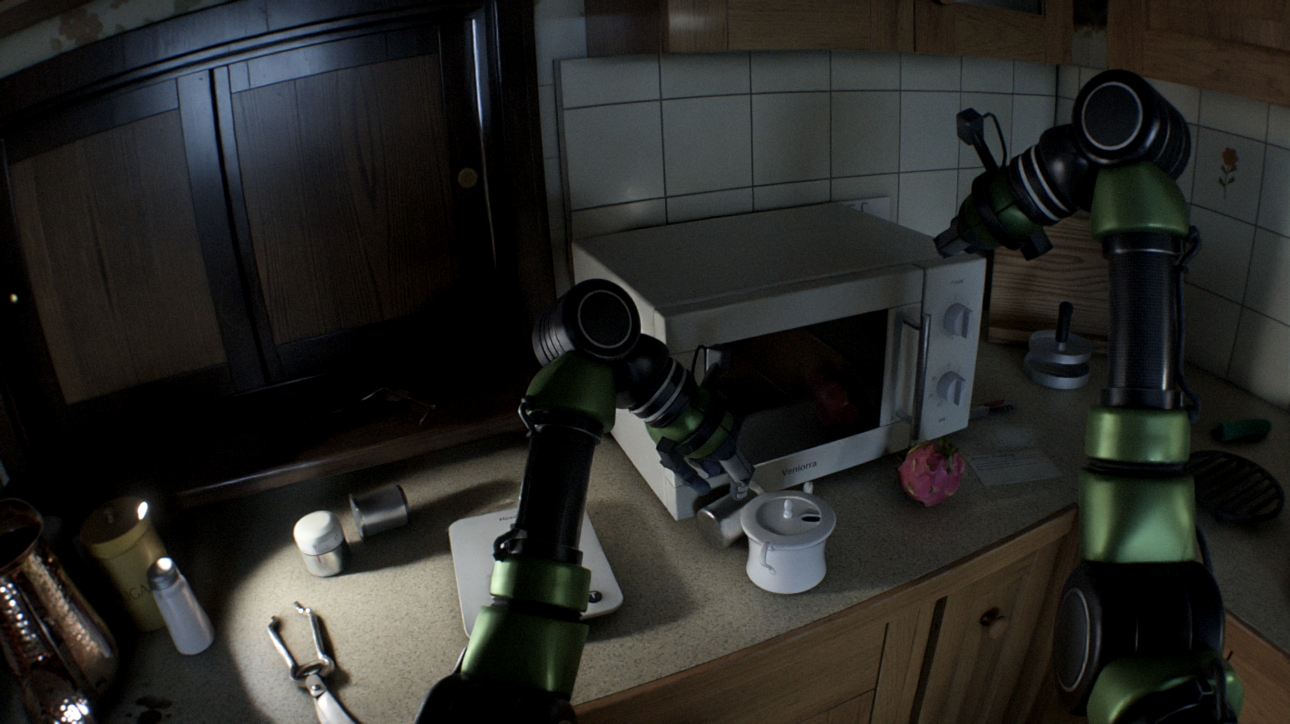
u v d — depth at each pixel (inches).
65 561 24.23
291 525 34.80
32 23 23.16
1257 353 43.03
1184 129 16.76
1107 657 14.42
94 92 27.43
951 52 35.21
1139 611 14.71
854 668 32.69
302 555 30.96
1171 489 15.69
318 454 33.81
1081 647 15.38
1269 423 38.35
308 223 39.75
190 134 33.42
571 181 41.61
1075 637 15.85
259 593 29.76
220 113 34.52
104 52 26.19
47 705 17.72
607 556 33.07
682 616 29.44
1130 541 15.83
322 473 33.87
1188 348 48.98
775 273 34.62
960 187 54.19
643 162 43.03
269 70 34.99
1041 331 49.11
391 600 30.03
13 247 29.50
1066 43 38.41
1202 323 47.30
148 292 35.46
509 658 19.19
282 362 41.86
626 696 25.53
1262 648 24.00
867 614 29.51
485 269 45.84
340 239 41.05
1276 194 38.74
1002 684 41.14
